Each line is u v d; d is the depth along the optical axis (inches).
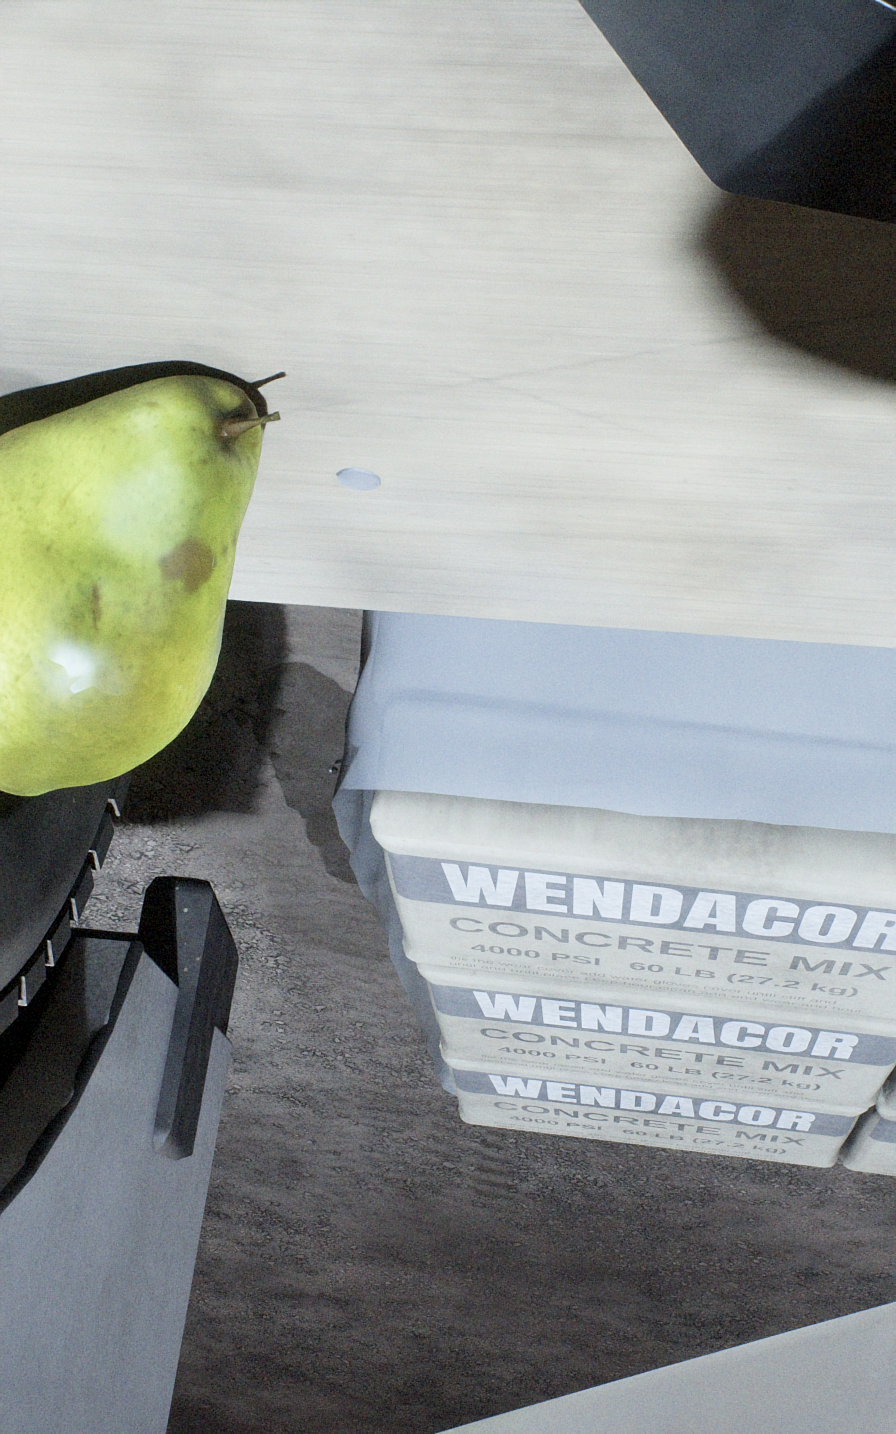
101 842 64.26
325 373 16.08
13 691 15.86
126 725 16.11
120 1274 69.15
